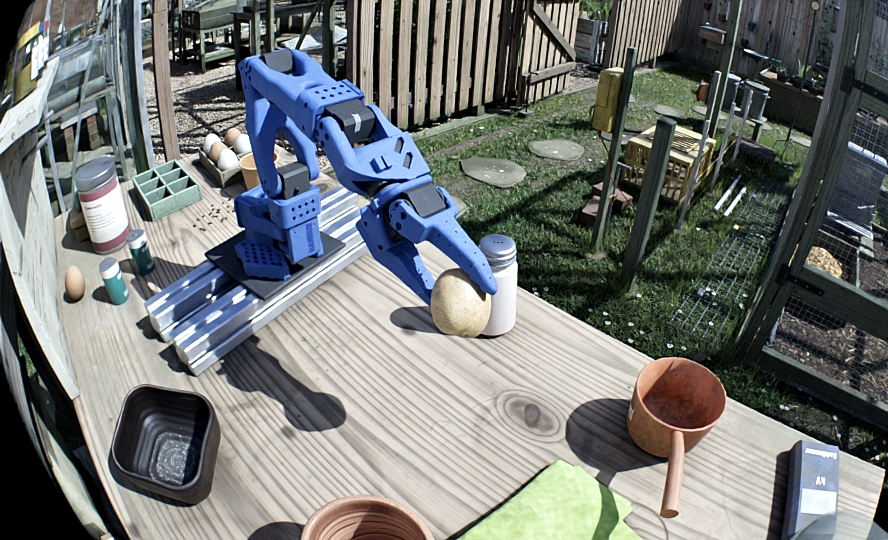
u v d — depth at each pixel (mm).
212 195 735
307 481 346
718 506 349
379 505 268
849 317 1317
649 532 331
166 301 457
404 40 2805
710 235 2518
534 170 2989
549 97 4277
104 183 514
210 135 815
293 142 462
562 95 4467
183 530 258
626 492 369
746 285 2132
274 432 383
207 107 3670
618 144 1958
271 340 484
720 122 4451
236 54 3855
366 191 361
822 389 1451
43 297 324
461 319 325
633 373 499
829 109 1175
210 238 630
